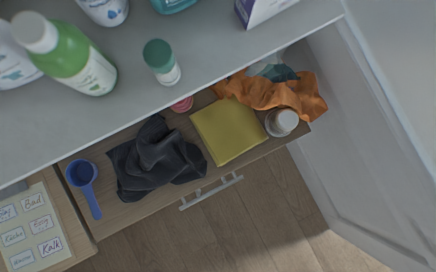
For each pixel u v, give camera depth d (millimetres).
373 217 1097
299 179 1746
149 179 842
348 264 1730
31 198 875
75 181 856
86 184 843
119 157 851
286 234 1733
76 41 342
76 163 861
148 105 481
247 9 432
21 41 300
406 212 860
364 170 979
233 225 1732
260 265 1725
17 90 480
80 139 478
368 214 1125
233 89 833
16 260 868
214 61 484
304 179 1721
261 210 1737
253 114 877
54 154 477
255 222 1734
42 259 870
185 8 487
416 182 747
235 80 837
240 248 1728
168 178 841
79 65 353
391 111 722
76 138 478
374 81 725
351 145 977
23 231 872
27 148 477
